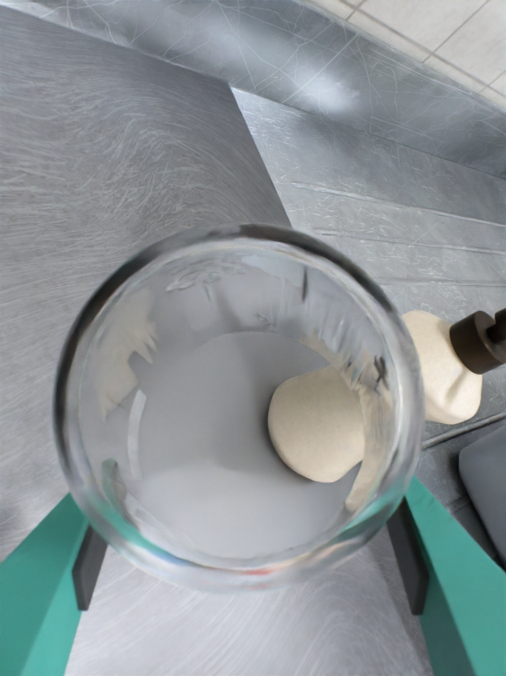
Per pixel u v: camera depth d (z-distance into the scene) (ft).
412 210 2.386
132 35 1.593
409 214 2.347
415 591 0.352
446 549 0.353
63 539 0.359
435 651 0.334
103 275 1.192
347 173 2.162
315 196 1.928
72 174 1.269
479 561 0.344
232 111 1.825
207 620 0.986
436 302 2.129
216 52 1.758
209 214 1.508
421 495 0.403
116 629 0.887
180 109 1.648
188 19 1.611
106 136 1.397
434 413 1.009
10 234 1.097
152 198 1.397
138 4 1.512
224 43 1.737
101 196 1.293
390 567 1.323
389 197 2.301
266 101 2.023
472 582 0.328
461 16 2.086
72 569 0.349
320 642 1.109
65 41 1.466
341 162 2.174
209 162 1.617
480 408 1.964
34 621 0.301
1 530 0.850
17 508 0.878
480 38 2.242
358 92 2.192
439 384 0.993
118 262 1.234
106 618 0.885
